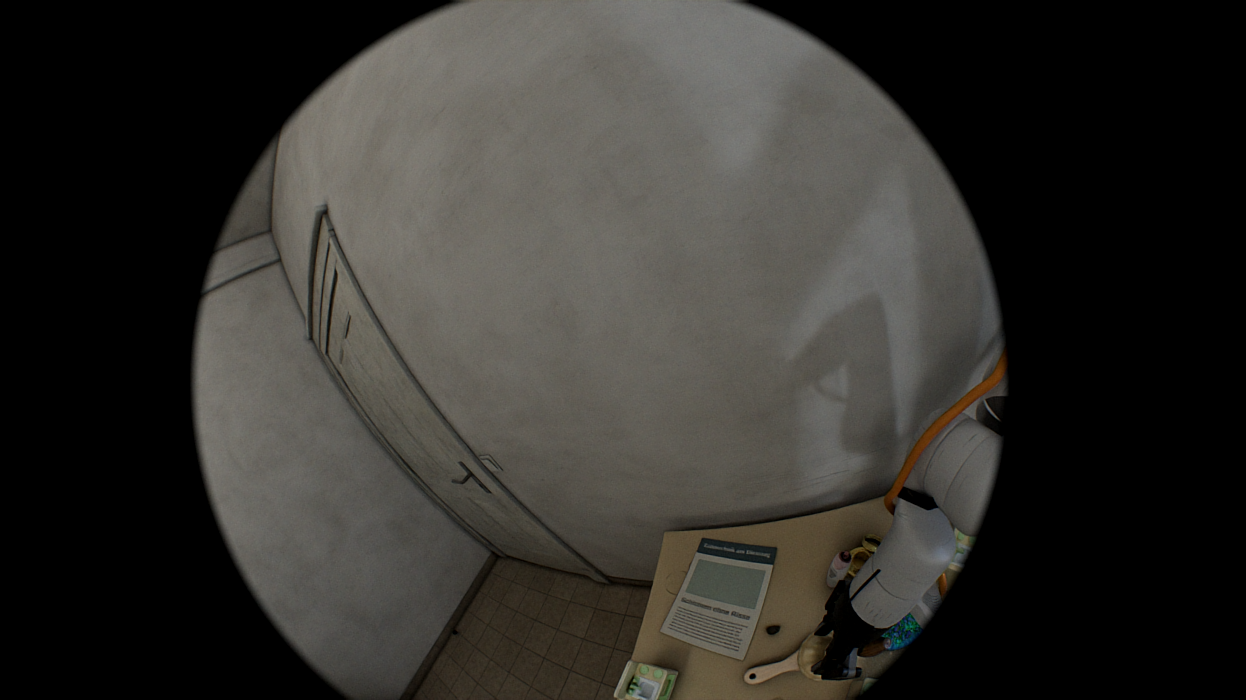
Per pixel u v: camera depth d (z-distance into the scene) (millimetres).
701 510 655
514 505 997
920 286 209
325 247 590
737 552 520
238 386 642
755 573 447
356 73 218
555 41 193
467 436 862
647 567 1017
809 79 134
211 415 453
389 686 668
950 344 210
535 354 548
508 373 609
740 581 451
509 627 1211
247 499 552
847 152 174
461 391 724
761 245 302
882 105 100
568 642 1015
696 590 489
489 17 159
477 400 716
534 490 901
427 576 1350
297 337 1038
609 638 967
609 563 1123
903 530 102
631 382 506
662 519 738
